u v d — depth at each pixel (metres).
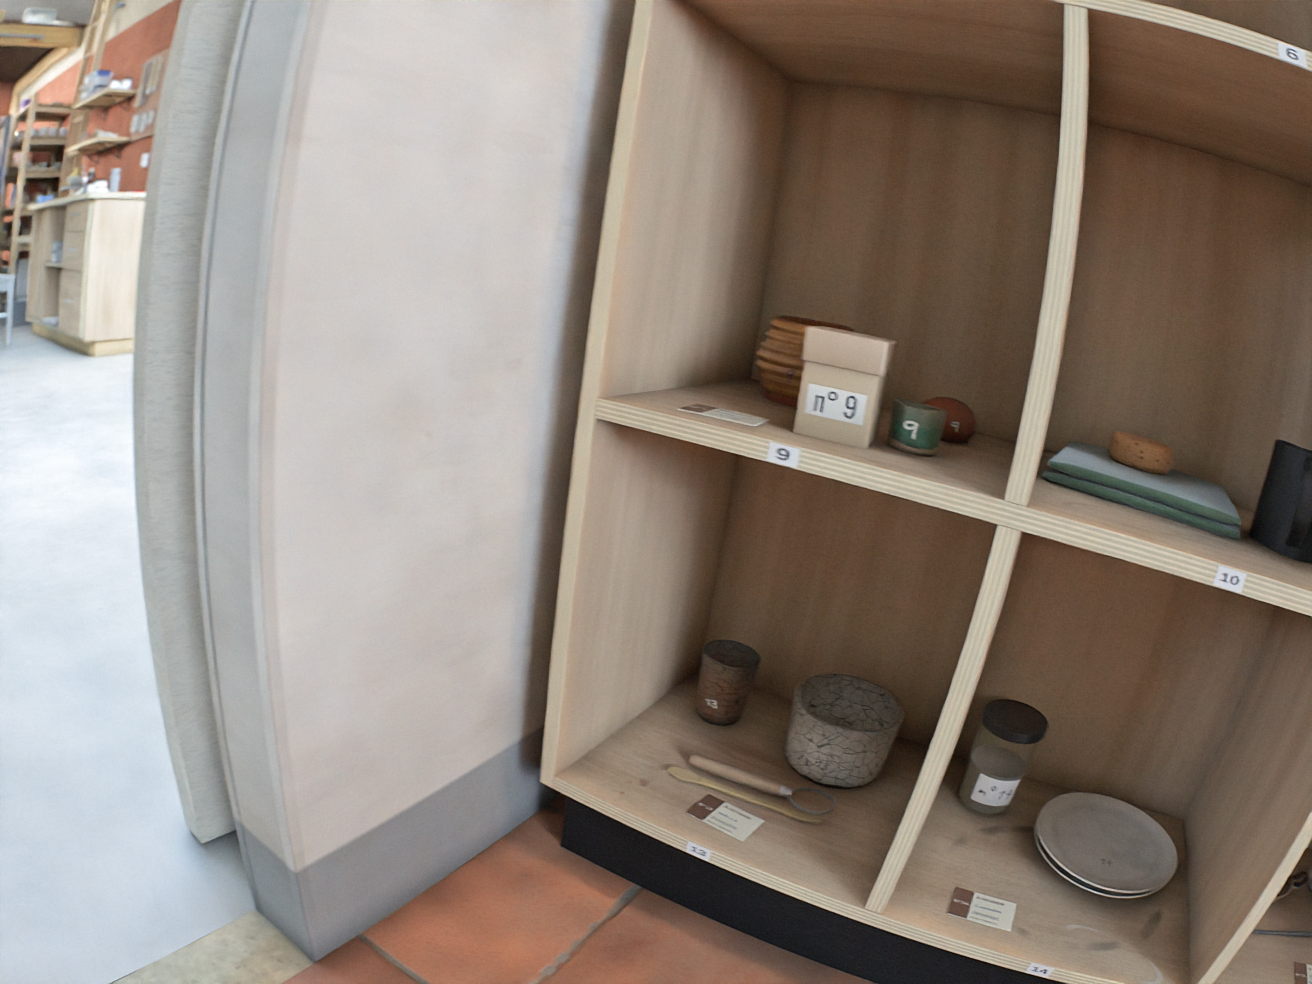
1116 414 0.762
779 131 0.887
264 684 0.534
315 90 0.437
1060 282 0.487
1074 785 0.836
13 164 4.660
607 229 0.666
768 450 0.625
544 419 0.759
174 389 0.614
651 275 0.724
